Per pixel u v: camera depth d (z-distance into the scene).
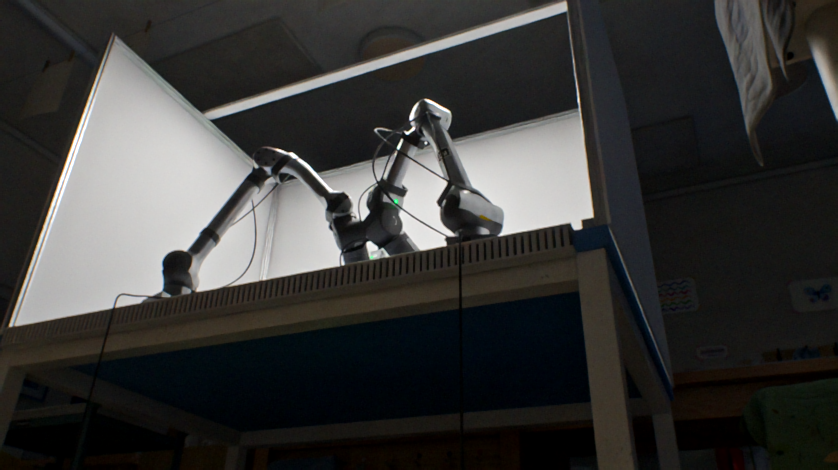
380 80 3.885
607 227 1.044
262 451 2.435
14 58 3.912
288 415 1.990
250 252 2.512
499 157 2.350
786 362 1.816
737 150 4.453
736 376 1.852
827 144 4.369
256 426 2.121
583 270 1.037
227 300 1.273
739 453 3.876
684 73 3.848
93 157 1.914
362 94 4.089
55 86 3.086
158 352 1.394
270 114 4.281
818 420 1.646
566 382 1.633
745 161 4.555
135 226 2.011
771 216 4.491
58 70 3.151
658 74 3.862
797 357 3.950
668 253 4.674
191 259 1.491
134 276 1.971
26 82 4.089
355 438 2.020
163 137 2.196
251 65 3.853
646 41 3.646
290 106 4.207
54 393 4.392
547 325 1.322
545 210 2.169
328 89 4.059
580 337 1.372
